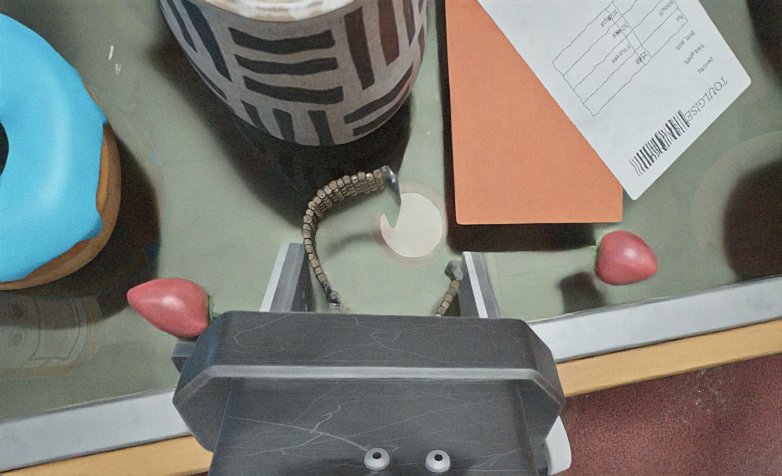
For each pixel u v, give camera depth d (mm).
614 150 209
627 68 204
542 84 200
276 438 109
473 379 128
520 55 197
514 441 117
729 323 231
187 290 175
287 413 113
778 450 1247
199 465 209
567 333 219
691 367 240
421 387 124
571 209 210
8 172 150
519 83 199
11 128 150
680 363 237
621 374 233
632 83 206
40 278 170
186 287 175
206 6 114
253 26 117
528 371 130
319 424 112
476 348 132
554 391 139
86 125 155
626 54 203
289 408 114
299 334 126
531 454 117
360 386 121
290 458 106
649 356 234
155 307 169
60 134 151
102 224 168
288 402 115
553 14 196
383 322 134
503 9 193
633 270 197
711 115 214
